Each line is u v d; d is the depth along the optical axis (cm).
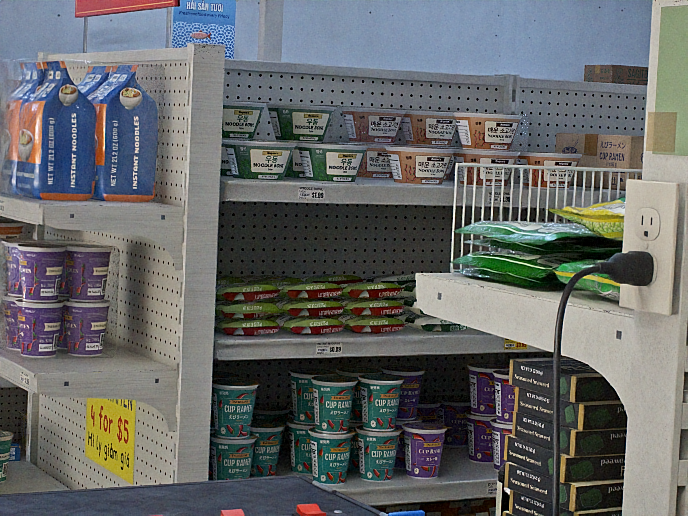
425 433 342.1
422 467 343.5
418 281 187.3
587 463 171.4
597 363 157.5
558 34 1159.0
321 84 367.9
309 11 1068.4
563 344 162.4
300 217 368.5
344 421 333.5
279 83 363.2
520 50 1145.6
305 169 329.7
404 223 381.0
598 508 171.6
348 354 328.3
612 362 155.4
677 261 144.6
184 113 312.5
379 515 180.2
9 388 563.4
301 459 342.3
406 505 388.2
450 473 350.8
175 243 307.7
